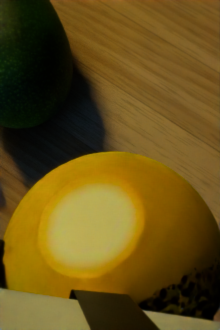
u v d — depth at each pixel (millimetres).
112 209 110
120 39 343
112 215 109
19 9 285
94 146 329
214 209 311
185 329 70
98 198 113
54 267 102
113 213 109
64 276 100
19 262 109
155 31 341
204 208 126
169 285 102
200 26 338
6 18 281
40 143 334
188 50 335
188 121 325
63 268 101
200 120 324
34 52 280
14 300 70
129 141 327
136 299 99
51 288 101
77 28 349
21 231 114
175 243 107
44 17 291
